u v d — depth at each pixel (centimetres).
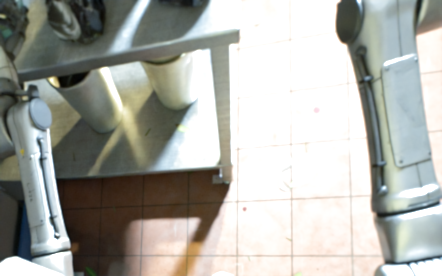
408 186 43.9
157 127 138.9
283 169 141.0
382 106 43.7
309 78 141.8
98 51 74.4
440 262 42.6
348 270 130.1
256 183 143.9
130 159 141.0
